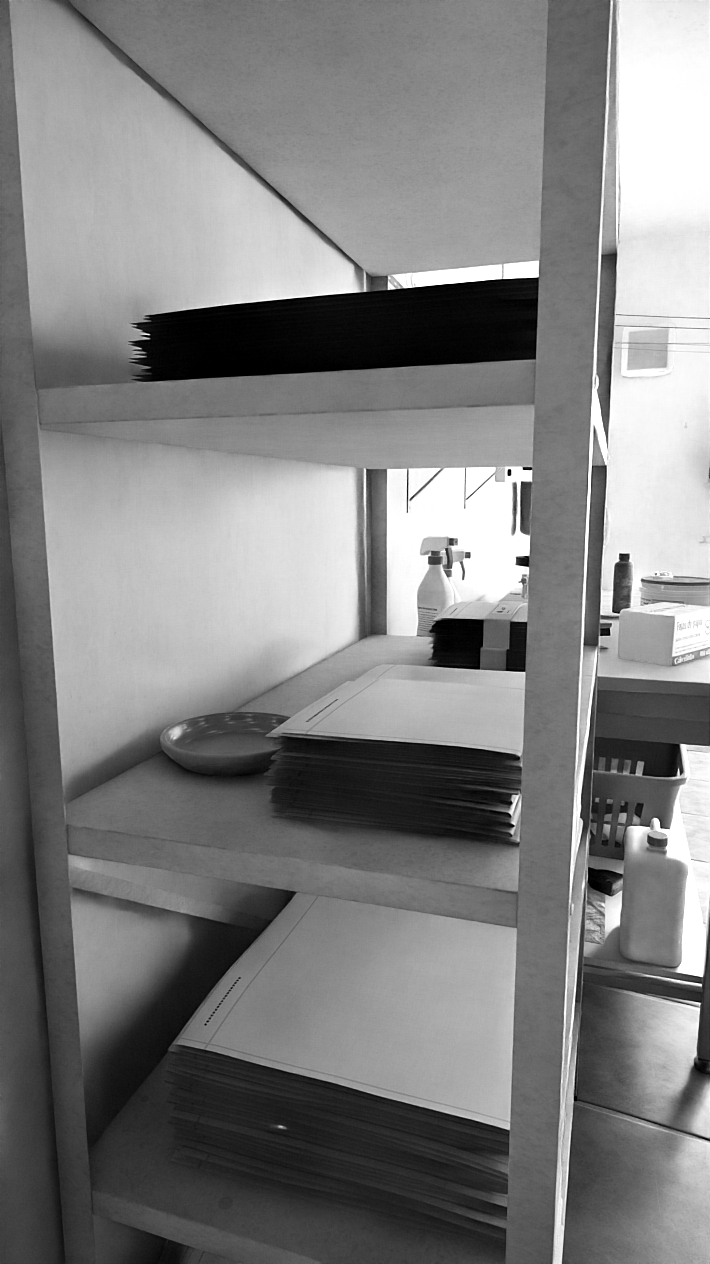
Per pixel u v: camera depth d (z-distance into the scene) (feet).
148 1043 2.931
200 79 2.588
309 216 3.845
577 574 1.642
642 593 6.759
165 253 2.780
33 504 2.048
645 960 5.632
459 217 3.866
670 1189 4.563
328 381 1.754
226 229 3.192
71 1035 2.304
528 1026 1.840
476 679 3.421
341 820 2.176
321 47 2.407
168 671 2.937
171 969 3.065
